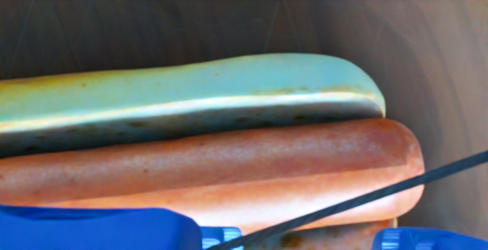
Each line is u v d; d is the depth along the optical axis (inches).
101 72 7.11
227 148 6.70
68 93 6.86
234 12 7.85
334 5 7.84
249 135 6.80
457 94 7.96
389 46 7.90
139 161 6.73
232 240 2.33
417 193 6.65
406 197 6.59
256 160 6.60
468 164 2.03
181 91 6.74
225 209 6.61
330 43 7.89
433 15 7.86
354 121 6.83
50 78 7.08
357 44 7.89
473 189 8.07
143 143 6.97
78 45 7.87
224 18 7.85
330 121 7.09
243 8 7.84
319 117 7.02
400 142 6.59
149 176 6.66
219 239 3.90
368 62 7.91
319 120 7.07
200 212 6.63
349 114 6.96
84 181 6.67
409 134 6.70
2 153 7.22
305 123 7.13
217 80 6.76
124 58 7.89
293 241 7.07
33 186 6.67
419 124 7.99
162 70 6.95
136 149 6.85
